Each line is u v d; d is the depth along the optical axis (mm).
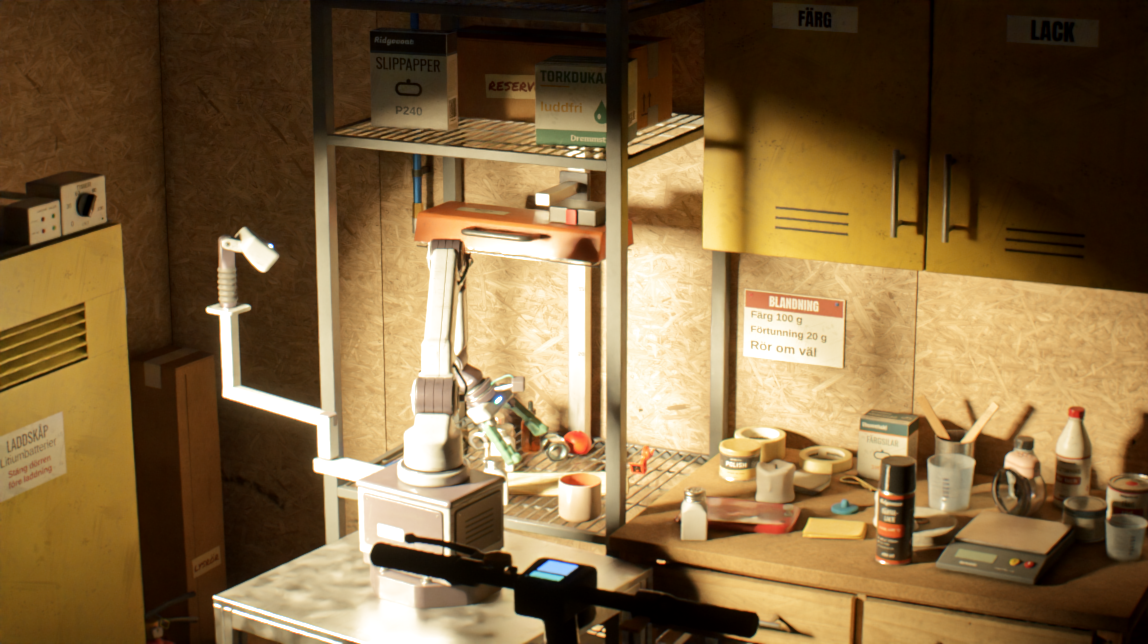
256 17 4668
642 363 4335
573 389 4363
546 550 3768
